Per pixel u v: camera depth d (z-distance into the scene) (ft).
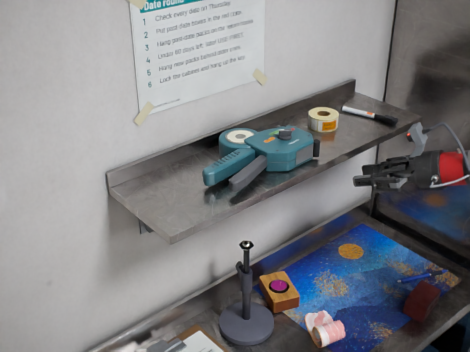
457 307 4.542
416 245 5.207
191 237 4.246
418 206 5.190
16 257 3.377
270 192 3.529
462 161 3.536
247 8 3.733
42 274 3.539
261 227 4.724
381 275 4.868
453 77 4.496
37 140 3.173
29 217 3.328
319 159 3.808
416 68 4.728
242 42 3.818
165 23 3.389
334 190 5.182
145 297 4.186
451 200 4.893
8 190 3.180
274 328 4.394
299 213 4.981
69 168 3.369
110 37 3.210
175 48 3.502
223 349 4.215
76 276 3.712
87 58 3.171
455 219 4.926
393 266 4.962
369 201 5.500
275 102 4.252
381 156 5.331
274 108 4.255
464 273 4.877
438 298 4.514
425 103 4.773
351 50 4.571
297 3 4.005
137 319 4.223
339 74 4.593
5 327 3.519
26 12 2.869
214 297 4.578
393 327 4.370
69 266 3.646
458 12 4.288
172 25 3.425
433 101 4.707
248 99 4.066
